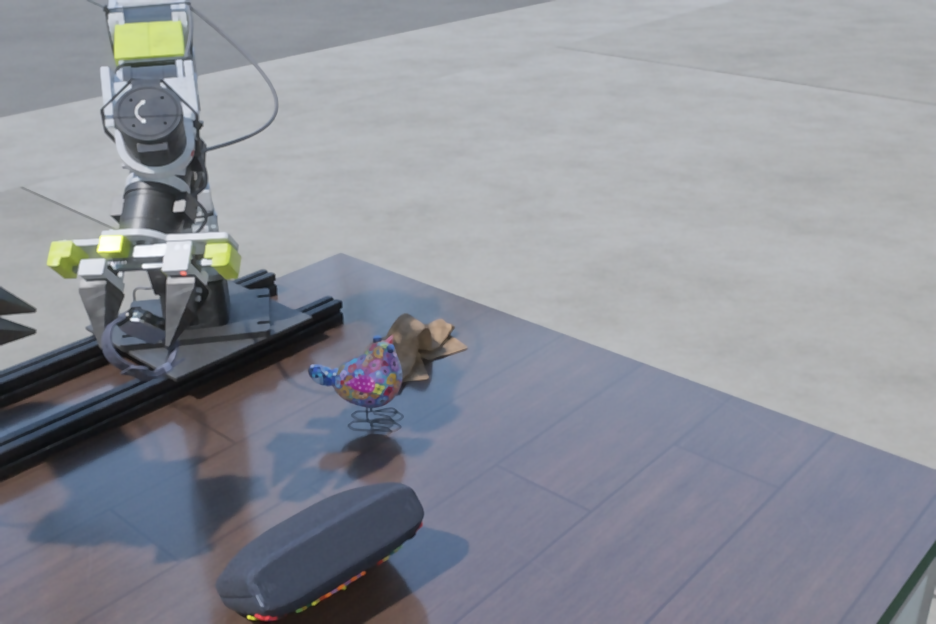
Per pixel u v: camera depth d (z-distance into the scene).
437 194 3.982
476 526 0.943
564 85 5.610
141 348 1.201
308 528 0.809
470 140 4.661
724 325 2.897
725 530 0.930
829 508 0.957
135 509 0.977
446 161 4.374
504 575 0.880
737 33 6.890
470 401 1.148
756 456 1.037
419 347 1.248
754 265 3.284
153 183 0.875
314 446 1.070
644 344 2.801
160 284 0.940
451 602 0.851
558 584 0.868
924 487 0.984
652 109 5.102
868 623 0.819
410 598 0.856
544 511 0.961
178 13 1.033
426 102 5.323
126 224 0.863
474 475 1.017
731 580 0.869
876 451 1.041
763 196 3.886
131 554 0.916
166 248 0.855
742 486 0.991
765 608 0.837
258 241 3.563
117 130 0.868
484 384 1.182
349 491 0.863
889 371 2.637
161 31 1.001
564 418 1.111
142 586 0.876
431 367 1.222
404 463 1.038
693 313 2.972
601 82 5.658
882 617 0.832
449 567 0.891
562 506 0.968
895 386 2.567
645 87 5.531
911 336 2.813
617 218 3.700
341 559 0.806
